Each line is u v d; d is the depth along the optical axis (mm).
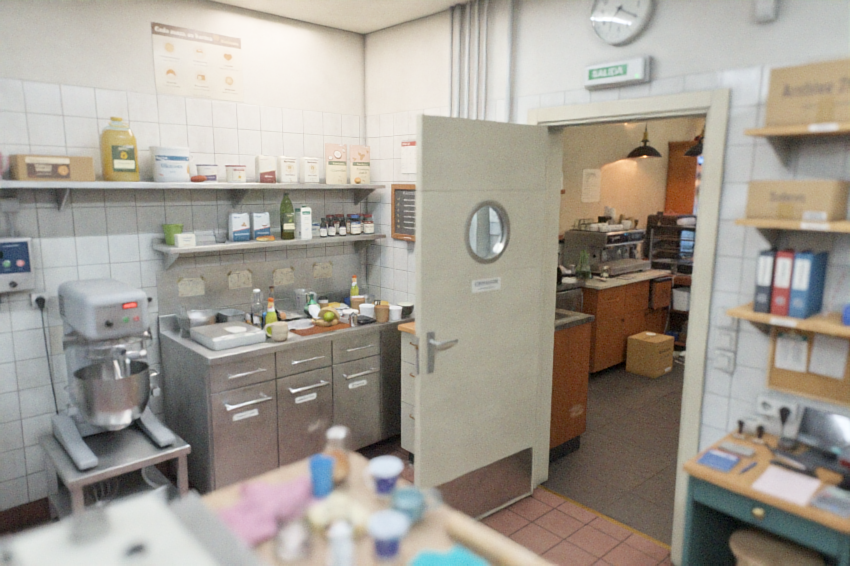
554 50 2989
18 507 3057
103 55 3057
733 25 2377
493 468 3136
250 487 1627
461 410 2925
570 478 3582
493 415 3083
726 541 2474
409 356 3579
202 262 3527
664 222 6834
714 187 2473
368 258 4326
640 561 2815
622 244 5778
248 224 3537
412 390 3592
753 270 2411
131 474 3274
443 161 2640
